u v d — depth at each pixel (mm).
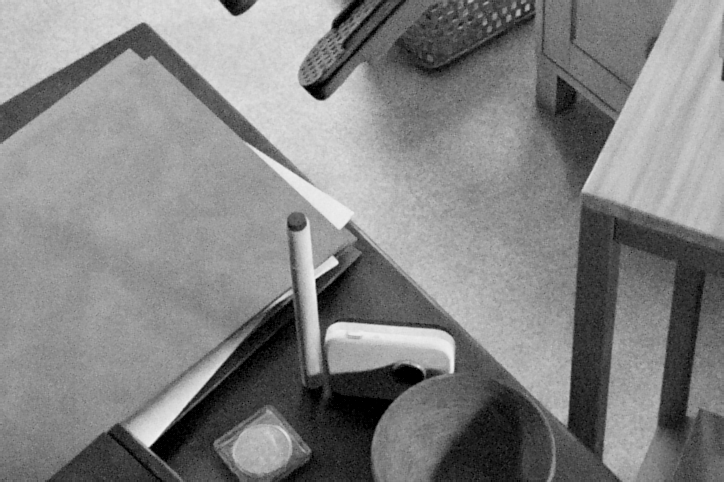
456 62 2912
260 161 1272
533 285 2577
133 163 1267
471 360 1182
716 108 1504
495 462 1110
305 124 2832
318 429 1151
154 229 1231
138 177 1259
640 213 1429
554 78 2761
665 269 2584
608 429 2396
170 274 1207
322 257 1220
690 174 1453
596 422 1643
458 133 2799
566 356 2485
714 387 2434
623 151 1475
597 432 1657
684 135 1484
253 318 1189
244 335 1186
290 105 2864
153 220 1236
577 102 2832
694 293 2036
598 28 2597
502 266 2605
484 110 2831
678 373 2144
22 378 1151
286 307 1219
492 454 1112
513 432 1106
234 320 1185
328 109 2853
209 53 2961
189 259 1216
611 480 1111
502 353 2495
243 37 2984
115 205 1243
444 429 1118
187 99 1307
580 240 1486
